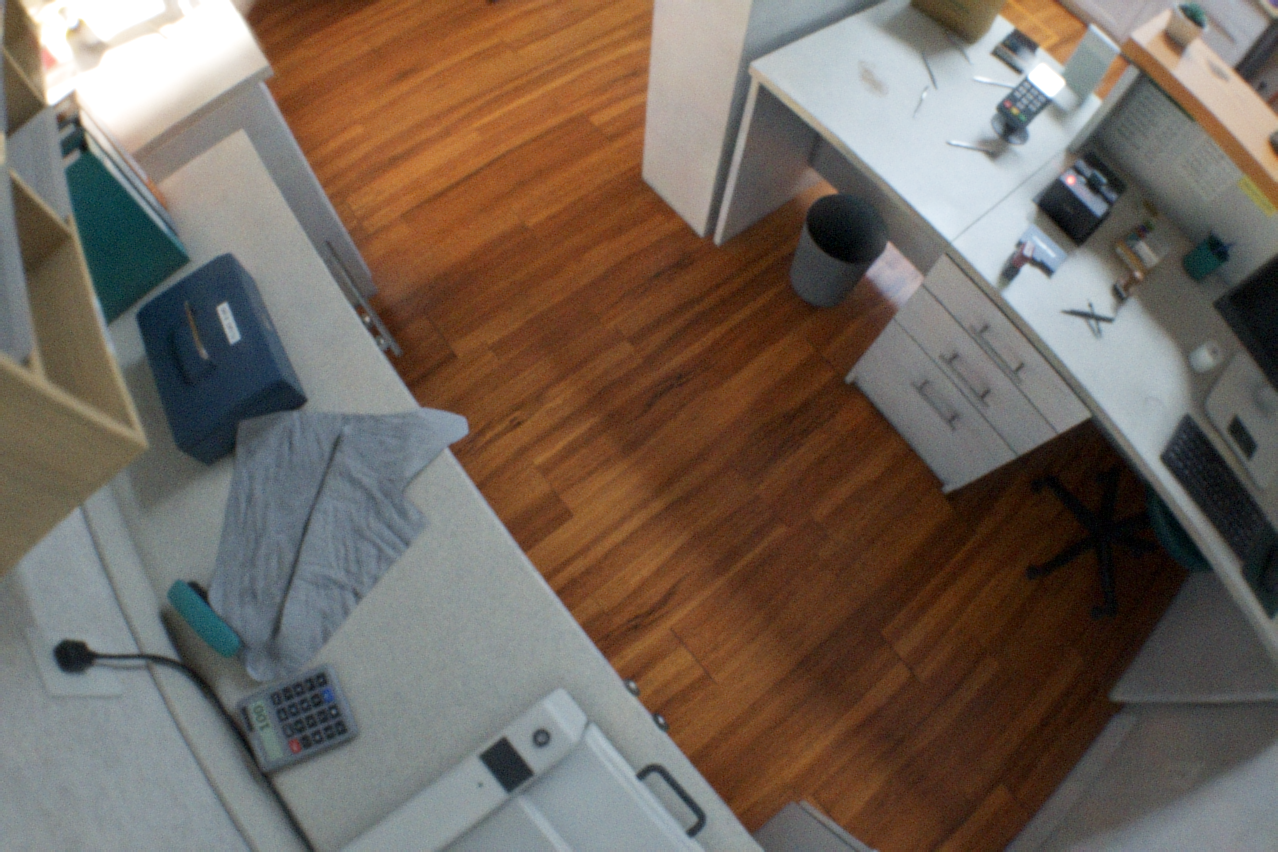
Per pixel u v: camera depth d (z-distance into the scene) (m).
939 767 1.554
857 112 1.336
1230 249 1.215
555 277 1.993
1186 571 1.767
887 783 1.538
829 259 1.752
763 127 1.608
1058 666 1.656
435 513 0.836
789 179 1.997
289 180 1.383
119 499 0.807
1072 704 1.618
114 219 0.778
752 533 1.756
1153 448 1.100
